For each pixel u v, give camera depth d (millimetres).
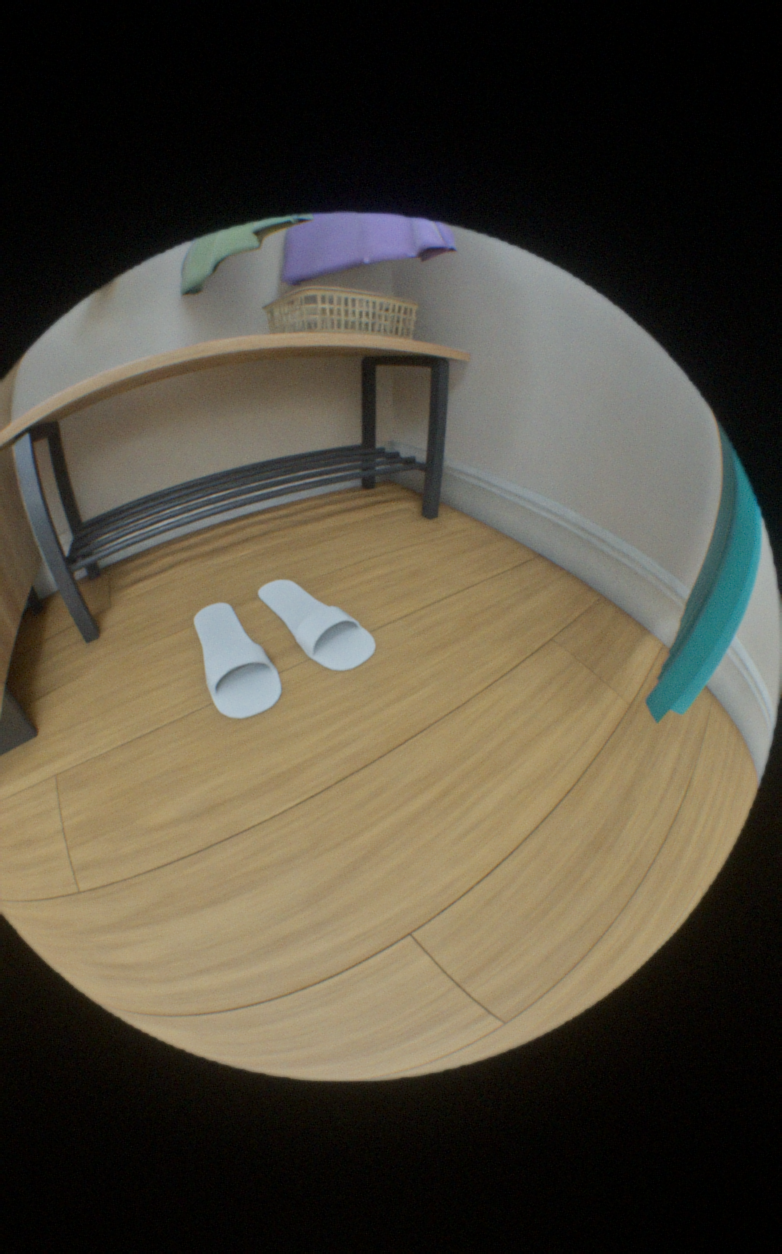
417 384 801
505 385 590
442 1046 125
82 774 352
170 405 614
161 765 375
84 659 507
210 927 242
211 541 789
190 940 227
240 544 766
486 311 477
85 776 351
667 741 356
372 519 844
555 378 474
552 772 357
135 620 579
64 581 448
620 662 479
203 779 365
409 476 1005
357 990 199
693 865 189
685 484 343
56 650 525
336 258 342
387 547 735
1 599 369
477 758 381
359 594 612
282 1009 179
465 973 203
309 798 354
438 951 226
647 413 336
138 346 455
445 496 920
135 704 441
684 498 360
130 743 394
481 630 540
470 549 734
